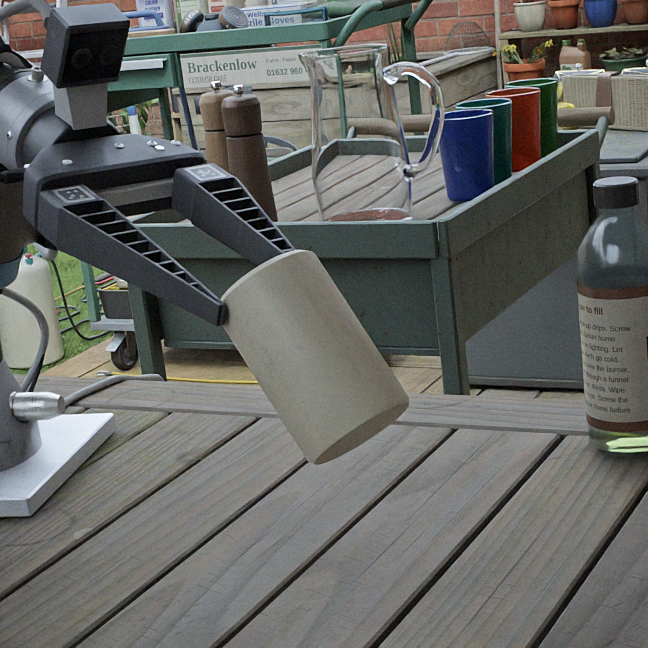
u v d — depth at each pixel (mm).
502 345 3612
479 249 1787
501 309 1858
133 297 1885
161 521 1132
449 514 1081
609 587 939
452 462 1180
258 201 1814
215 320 749
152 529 1118
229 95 1866
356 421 721
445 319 1697
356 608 953
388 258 1702
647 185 3329
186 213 868
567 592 944
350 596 970
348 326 741
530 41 6152
